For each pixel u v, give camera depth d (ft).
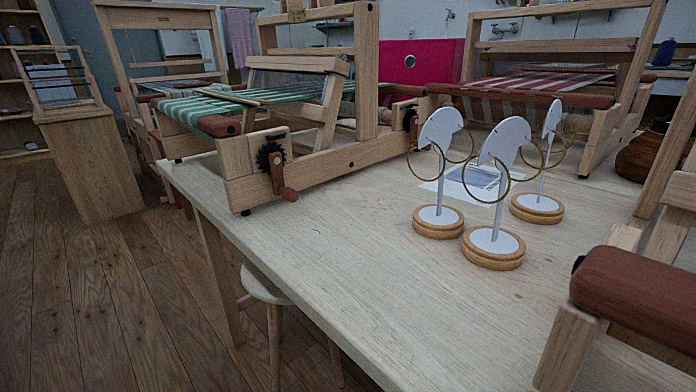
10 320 4.272
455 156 2.686
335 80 2.058
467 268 1.365
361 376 3.404
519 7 2.638
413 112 2.556
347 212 1.851
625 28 7.698
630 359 0.960
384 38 13.053
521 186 2.103
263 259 1.469
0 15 9.739
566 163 2.460
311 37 16.438
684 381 0.894
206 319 4.188
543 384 0.624
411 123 2.537
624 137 2.765
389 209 1.869
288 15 2.450
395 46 3.303
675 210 0.950
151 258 5.449
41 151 10.580
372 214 1.820
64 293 4.720
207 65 12.996
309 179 2.075
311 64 2.163
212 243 3.127
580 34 8.363
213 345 3.816
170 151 2.661
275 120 3.231
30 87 5.406
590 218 1.708
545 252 1.450
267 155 1.779
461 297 1.212
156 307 4.410
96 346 3.853
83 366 3.613
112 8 6.691
